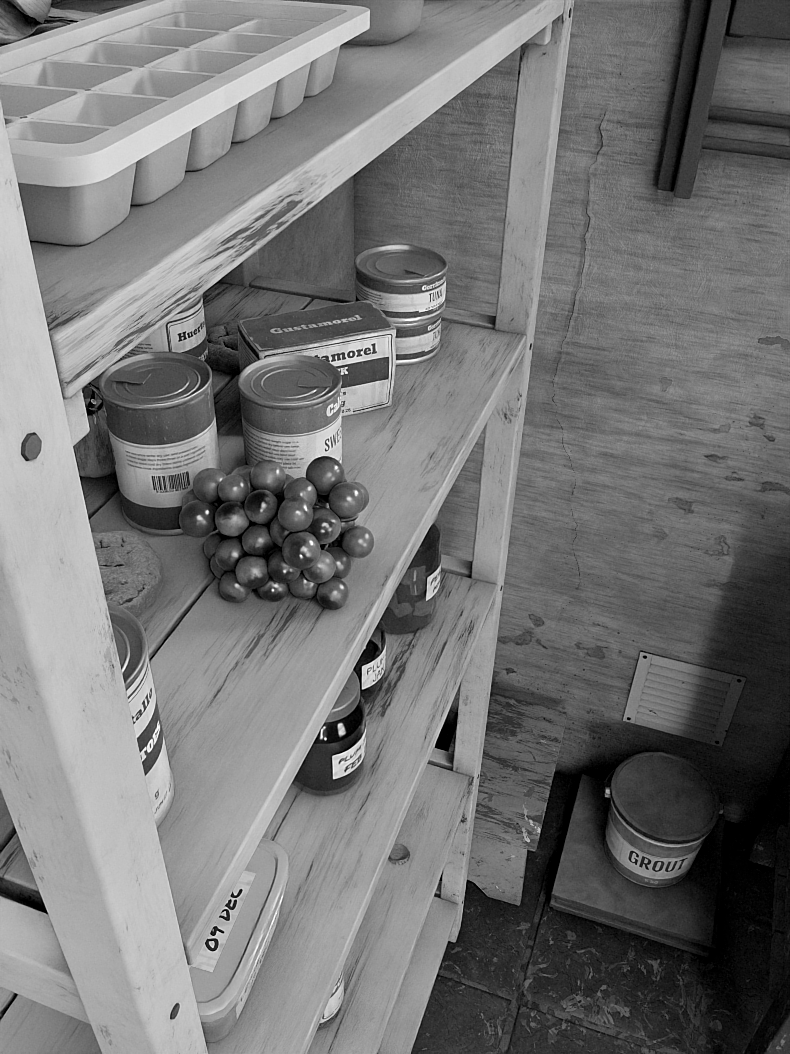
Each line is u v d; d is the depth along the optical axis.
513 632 1.790
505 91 1.241
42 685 0.280
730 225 1.242
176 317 0.736
